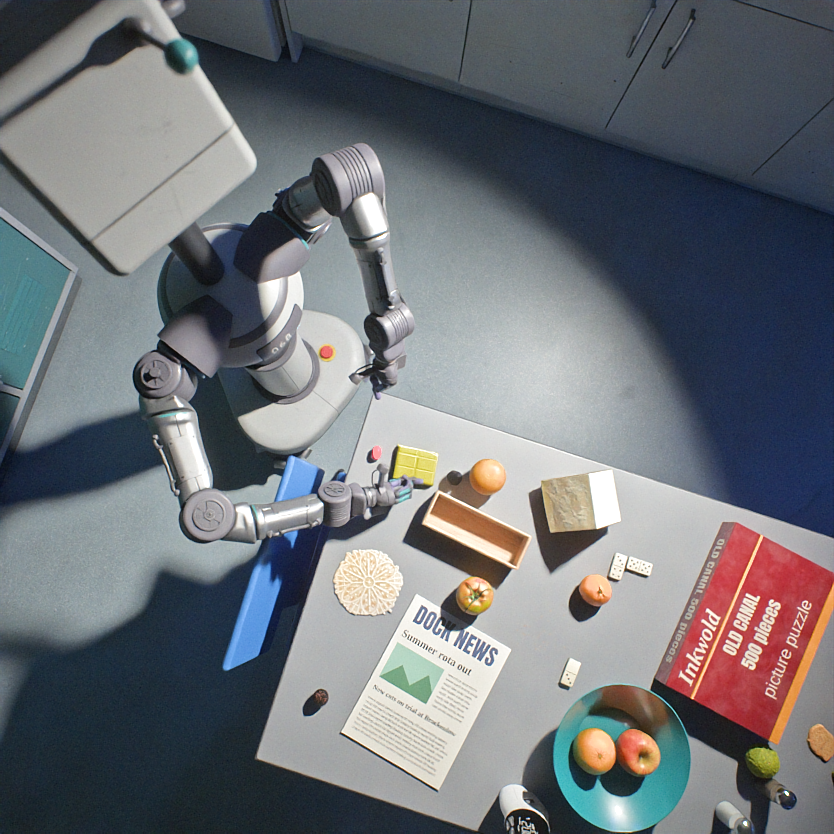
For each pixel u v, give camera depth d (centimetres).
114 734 193.7
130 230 60.6
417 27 188.3
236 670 196.9
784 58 159.5
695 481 207.9
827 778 127.6
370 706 126.5
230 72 220.9
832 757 128.1
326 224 117.0
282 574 137.7
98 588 198.8
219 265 108.1
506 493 132.8
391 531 131.2
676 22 159.4
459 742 126.1
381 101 221.1
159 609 198.5
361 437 133.4
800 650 125.1
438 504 131.5
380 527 131.2
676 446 209.1
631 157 221.1
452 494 132.5
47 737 193.1
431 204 217.0
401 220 216.0
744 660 124.5
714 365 212.8
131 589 199.0
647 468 208.0
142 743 193.6
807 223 219.9
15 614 197.2
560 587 130.7
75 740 193.2
